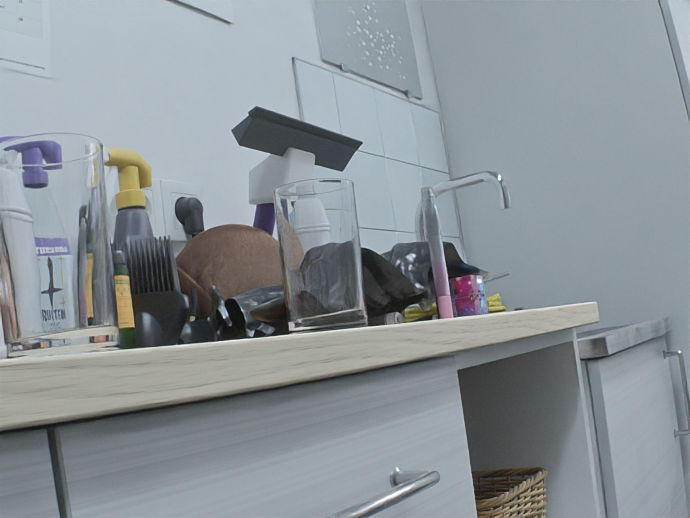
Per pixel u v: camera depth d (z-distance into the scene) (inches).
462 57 72.24
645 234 62.63
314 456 19.85
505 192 57.02
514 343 34.60
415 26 72.62
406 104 67.08
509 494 35.82
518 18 69.19
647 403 51.45
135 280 29.78
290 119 40.55
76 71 37.43
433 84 73.32
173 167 42.16
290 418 19.35
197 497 16.21
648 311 62.30
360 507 18.53
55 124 35.80
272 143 40.66
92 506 13.92
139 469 15.07
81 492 13.78
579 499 41.31
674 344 60.99
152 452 15.45
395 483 22.59
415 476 22.29
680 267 60.93
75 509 13.58
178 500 15.74
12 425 12.14
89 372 13.70
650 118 62.52
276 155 42.28
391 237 60.36
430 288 32.78
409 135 66.37
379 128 62.13
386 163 62.01
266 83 50.84
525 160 68.66
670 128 61.57
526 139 68.64
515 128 69.24
